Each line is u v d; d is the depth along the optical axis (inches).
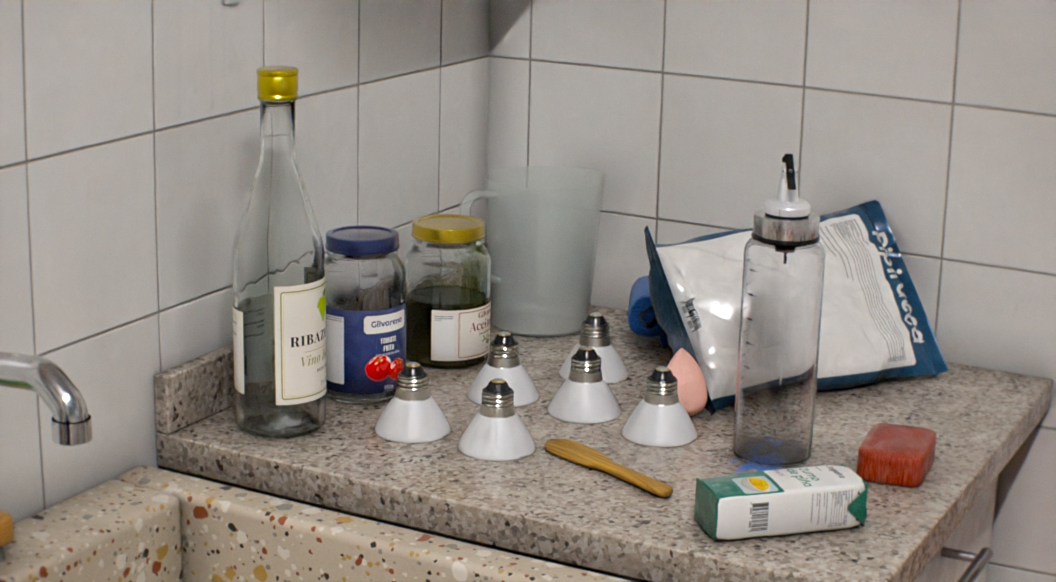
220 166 60.13
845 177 69.10
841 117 68.64
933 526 52.73
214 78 59.09
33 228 52.42
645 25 71.58
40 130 52.03
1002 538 69.30
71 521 53.41
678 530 52.10
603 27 72.46
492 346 62.80
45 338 53.59
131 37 55.05
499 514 53.28
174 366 59.50
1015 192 66.04
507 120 75.49
